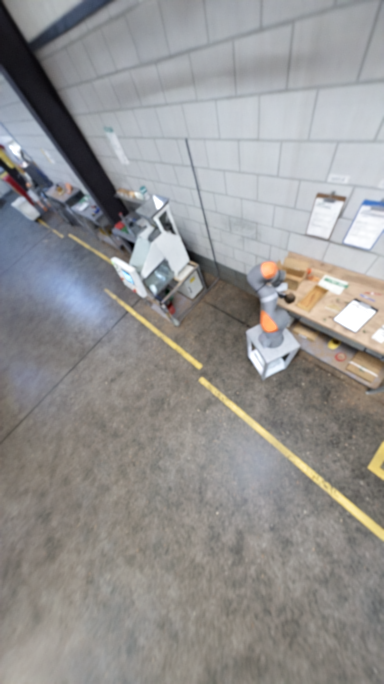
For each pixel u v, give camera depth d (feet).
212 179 6.065
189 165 6.223
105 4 4.285
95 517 7.754
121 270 7.759
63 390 10.967
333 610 5.171
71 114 8.194
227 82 3.948
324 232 4.972
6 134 16.124
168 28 3.895
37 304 15.420
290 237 5.850
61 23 5.264
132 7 4.013
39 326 14.126
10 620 7.113
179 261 8.953
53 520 8.161
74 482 8.586
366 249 4.631
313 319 5.450
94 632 6.327
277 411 7.508
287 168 4.454
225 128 4.656
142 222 10.707
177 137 5.713
